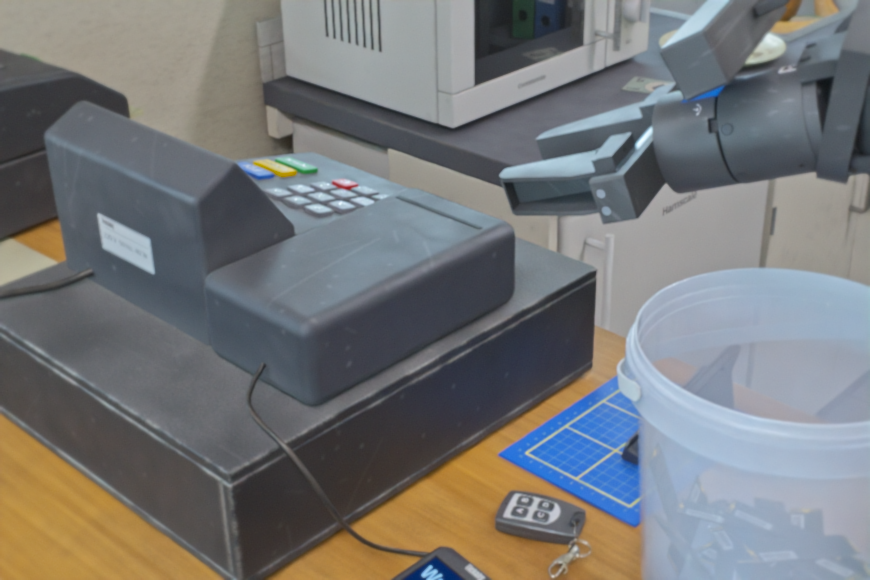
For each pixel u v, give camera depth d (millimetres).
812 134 642
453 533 911
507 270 972
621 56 1969
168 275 950
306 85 1943
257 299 866
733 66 623
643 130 742
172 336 959
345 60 1836
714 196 1928
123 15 1757
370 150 1885
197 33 1858
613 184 654
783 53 2041
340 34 1822
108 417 900
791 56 2027
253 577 853
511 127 1769
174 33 1828
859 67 611
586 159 700
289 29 1901
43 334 966
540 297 1004
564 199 720
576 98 1869
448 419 961
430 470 965
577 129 764
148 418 861
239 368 917
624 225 1764
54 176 1023
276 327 852
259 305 863
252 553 844
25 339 959
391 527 918
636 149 686
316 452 860
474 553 891
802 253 2242
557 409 1050
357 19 1786
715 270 2008
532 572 872
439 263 914
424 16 1690
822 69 633
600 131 754
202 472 827
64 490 964
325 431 860
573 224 1670
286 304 855
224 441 836
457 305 940
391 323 890
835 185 2253
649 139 690
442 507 937
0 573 881
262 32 1923
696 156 677
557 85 1872
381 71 1789
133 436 882
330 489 883
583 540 892
